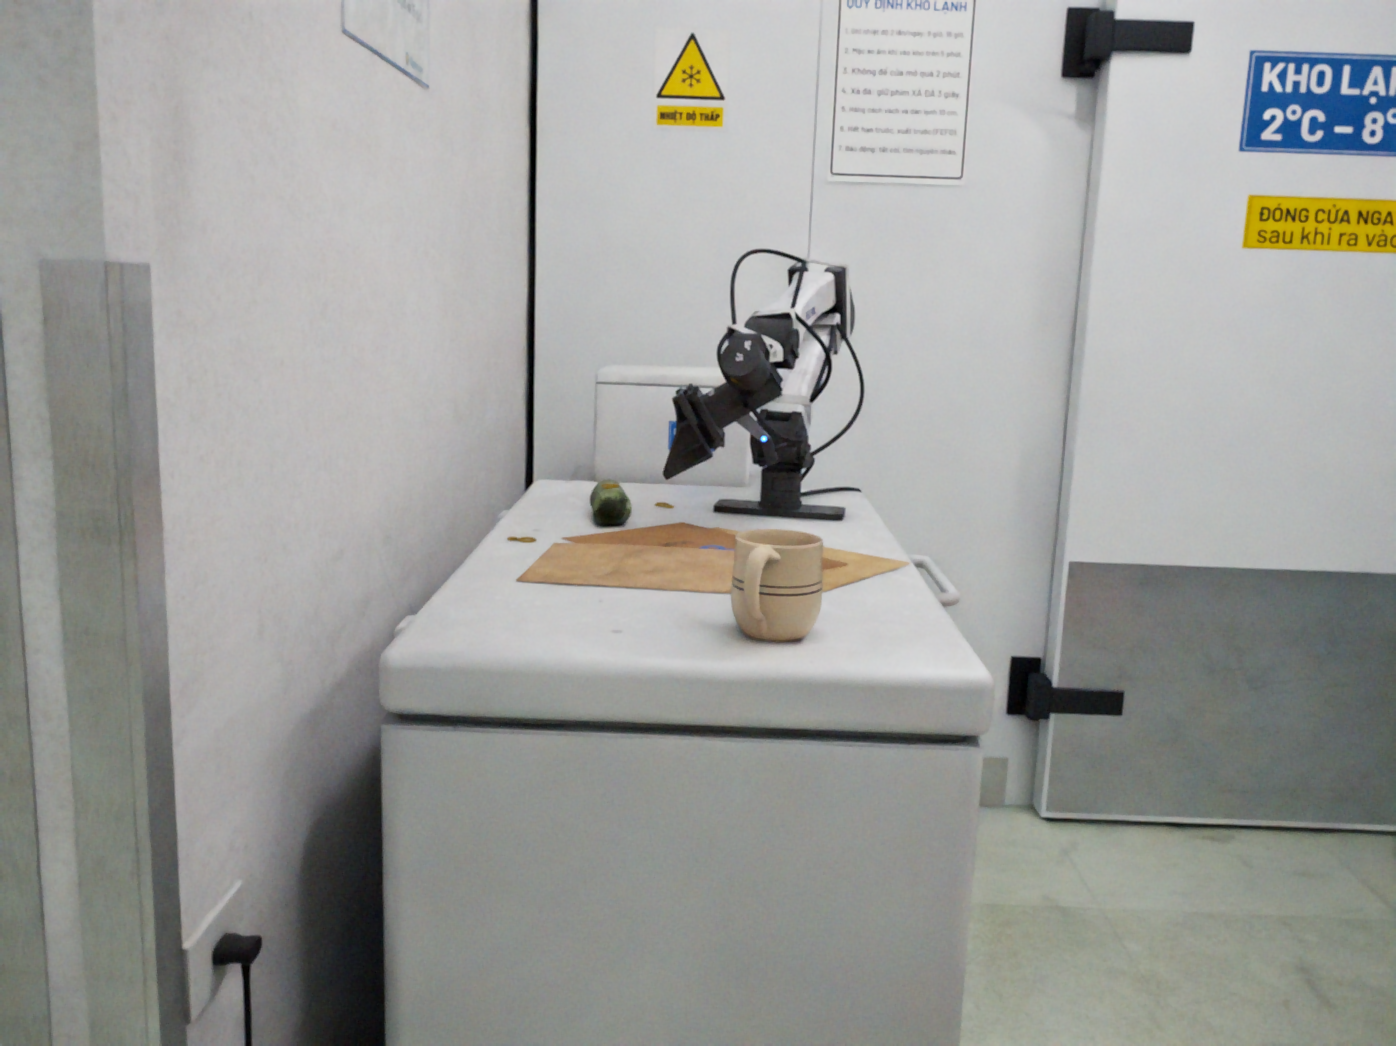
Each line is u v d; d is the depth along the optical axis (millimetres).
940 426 2822
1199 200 2626
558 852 1210
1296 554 2766
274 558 1217
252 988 1199
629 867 1212
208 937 1062
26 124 842
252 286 1132
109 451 882
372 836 1627
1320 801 2873
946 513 2860
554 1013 1243
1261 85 2580
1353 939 2420
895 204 2732
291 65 1213
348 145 1409
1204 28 2561
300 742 1317
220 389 1067
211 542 1060
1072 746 2857
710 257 2759
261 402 1166
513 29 2489
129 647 909
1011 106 2689
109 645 909
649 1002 1239
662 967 1232
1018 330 2779
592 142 2717
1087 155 2706
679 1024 1243
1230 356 2686
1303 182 2615
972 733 1185
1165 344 2683
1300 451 2722
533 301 2905
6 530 894
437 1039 1251
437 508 1948
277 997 1274
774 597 1232
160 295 944
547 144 2719
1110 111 2595
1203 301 2665
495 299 2397
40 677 916
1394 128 2592
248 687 1159
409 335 1726
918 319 2778
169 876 974
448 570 2049
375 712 1619
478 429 2270
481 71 2173
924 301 2770
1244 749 2852
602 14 2667
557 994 1239
